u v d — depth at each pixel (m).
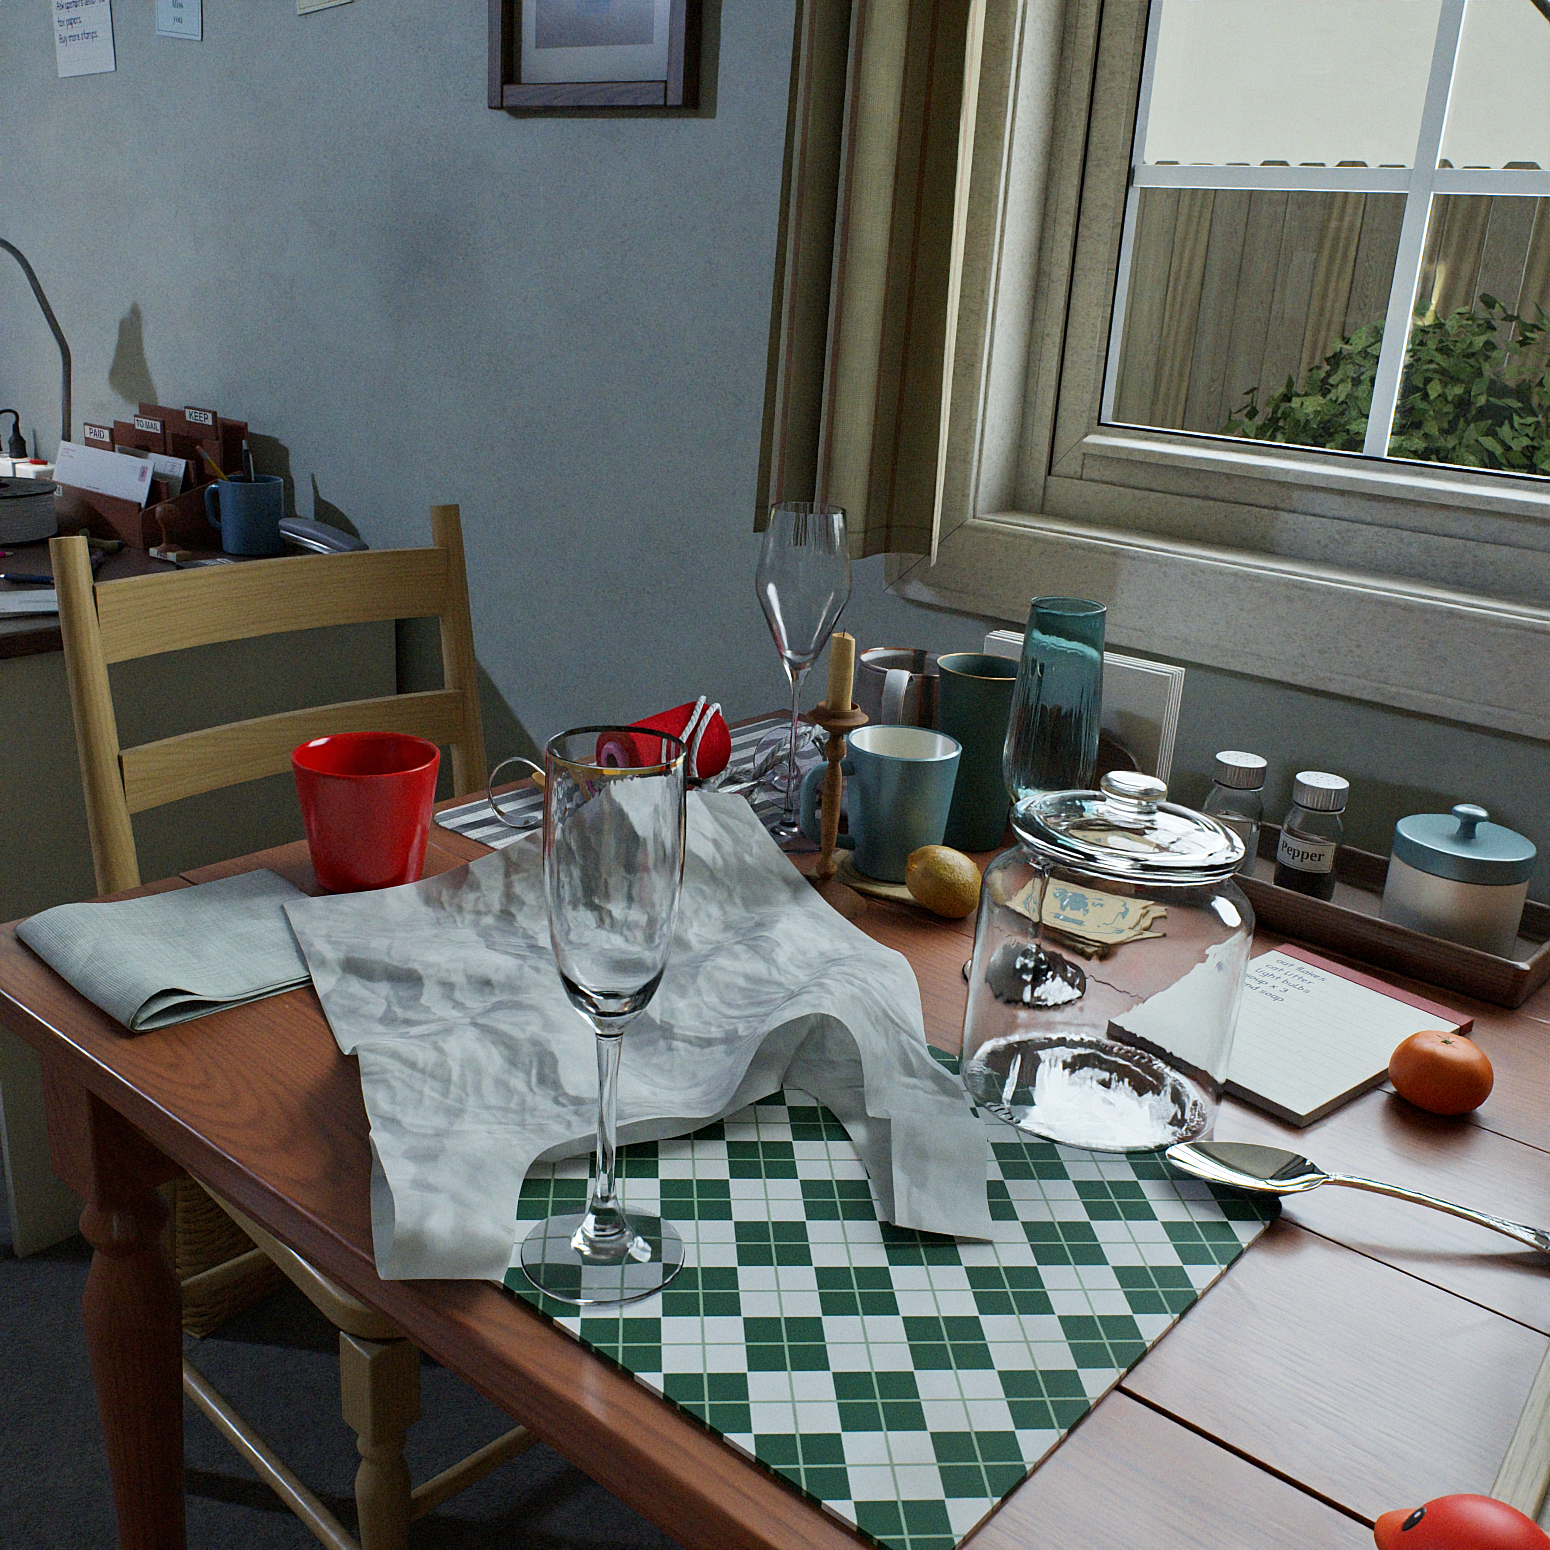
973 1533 0.539
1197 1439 0.589
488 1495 1.503
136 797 1.281
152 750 1.284
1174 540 1.345
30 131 2.390
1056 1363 0.620
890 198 1.257
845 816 1.188
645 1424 0.579
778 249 1.369
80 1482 1.488
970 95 1.233
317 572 1.398
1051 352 1.404
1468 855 0.983
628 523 1.715
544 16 1.631
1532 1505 0.549
